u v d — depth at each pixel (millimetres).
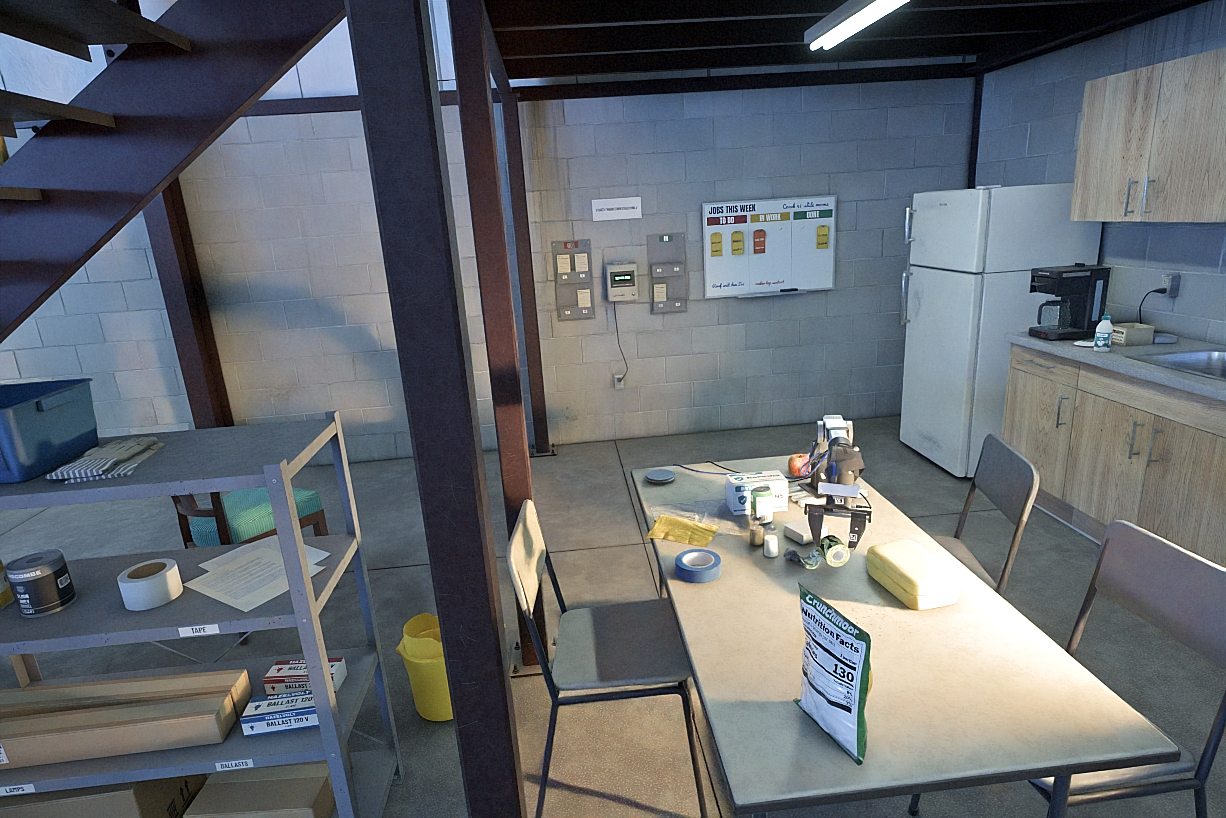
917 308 4351
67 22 1700
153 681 1821
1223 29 3019
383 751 2152
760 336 5132
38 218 2016
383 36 940
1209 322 3201
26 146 1963
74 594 1686
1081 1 3441
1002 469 2249
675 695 2463
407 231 1012
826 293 5089
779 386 5252
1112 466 3094
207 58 1941
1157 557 1609
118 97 1949
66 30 1763
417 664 2323
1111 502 3117
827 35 3075
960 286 3867
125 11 1636
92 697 1774
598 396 5152
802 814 1954
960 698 1306
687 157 4741
